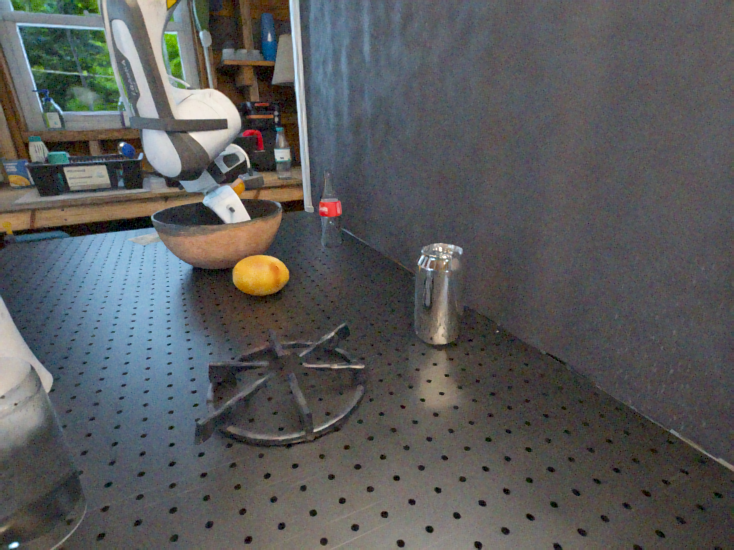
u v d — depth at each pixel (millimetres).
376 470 348
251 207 929
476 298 616
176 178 625
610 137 390
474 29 527
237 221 751
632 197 380
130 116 568
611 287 415
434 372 478
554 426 393
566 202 446
